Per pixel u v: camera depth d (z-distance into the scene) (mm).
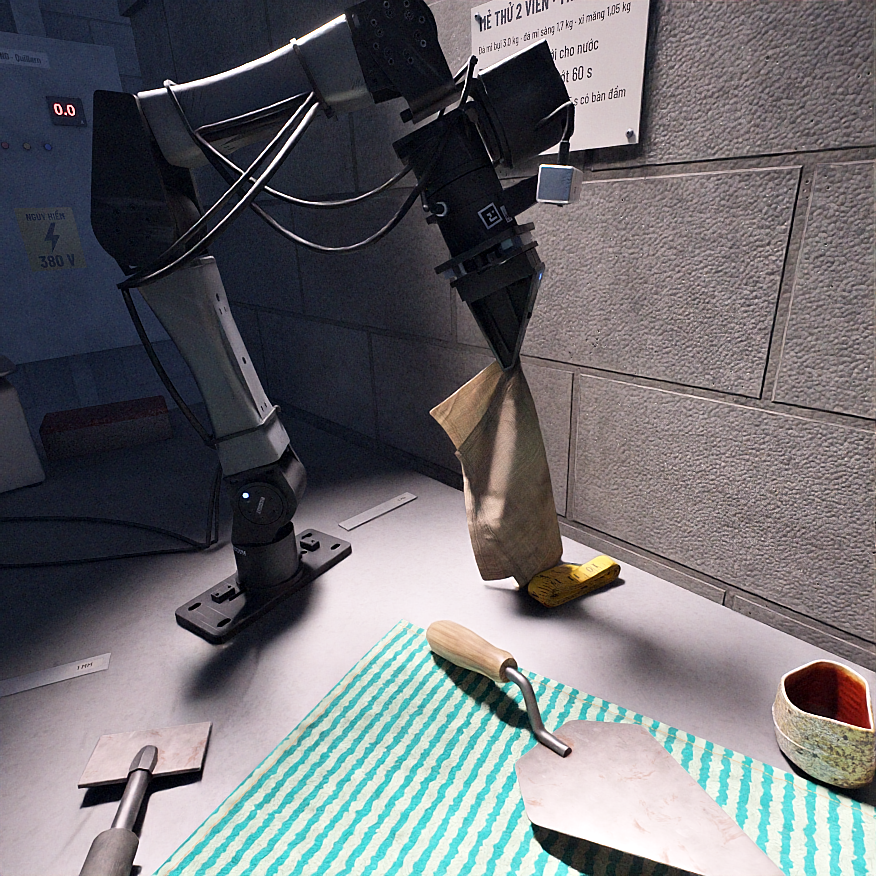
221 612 565
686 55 479
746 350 510
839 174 427
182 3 1066
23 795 402
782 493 522
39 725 458
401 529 721
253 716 458
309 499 808
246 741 436
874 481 466
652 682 476
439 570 636
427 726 439
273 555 582
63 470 937
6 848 368
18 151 2193
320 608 582
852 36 400
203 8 1017
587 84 543
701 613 553
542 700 457
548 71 434
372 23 409
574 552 659
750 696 458
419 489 824
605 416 638
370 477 868
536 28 565
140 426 1024
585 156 569
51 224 2318
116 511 796
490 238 440
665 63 492
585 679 481
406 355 870
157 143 451
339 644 532
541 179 419
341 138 838
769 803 372
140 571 656
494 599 585
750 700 455
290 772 406
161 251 461
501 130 444
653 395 588
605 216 572
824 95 420
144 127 429
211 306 493
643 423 606
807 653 499
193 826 377
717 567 590
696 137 491
